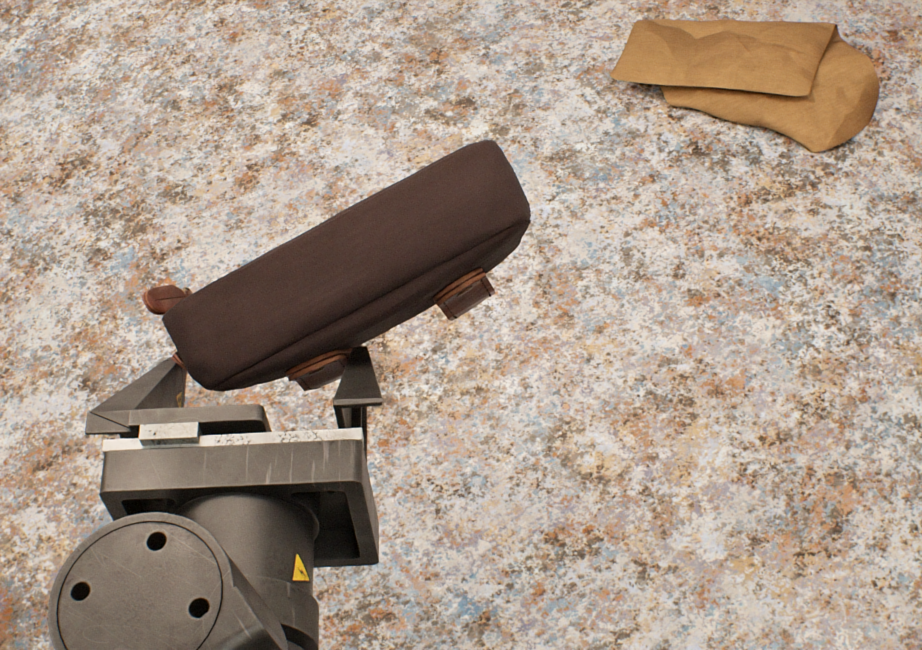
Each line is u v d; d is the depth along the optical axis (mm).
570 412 846
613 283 896
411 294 544
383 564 804
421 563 801
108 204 998
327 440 495
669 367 854
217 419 498
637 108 981
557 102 994
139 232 978
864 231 893
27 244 987
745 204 919
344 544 541
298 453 492
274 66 1057
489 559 797
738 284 883
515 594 782
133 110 1051
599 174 950
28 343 934
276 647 386
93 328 934
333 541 542
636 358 861
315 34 1071
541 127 982
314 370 569
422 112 1007
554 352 872
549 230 928
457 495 824
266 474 488
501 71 1020
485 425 849
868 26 999
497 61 1026
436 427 853
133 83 1069
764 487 798
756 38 962
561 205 939
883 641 733
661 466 816
